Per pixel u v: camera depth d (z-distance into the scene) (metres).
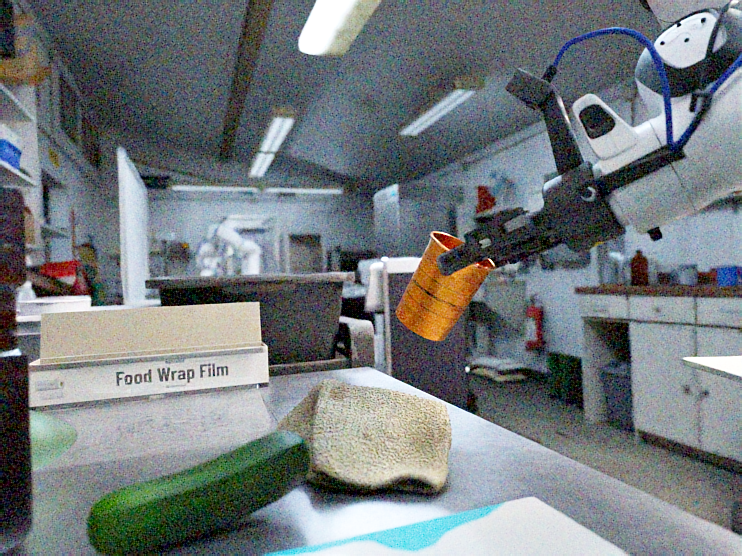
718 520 1.909
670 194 0.398
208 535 0.336
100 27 4.110
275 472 0.349
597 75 3.480
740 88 0.369
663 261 3.243
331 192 7.352
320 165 6.871
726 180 0.386
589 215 0.433
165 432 0.579
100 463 0.484
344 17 2.673
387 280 1.704
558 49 3.266
